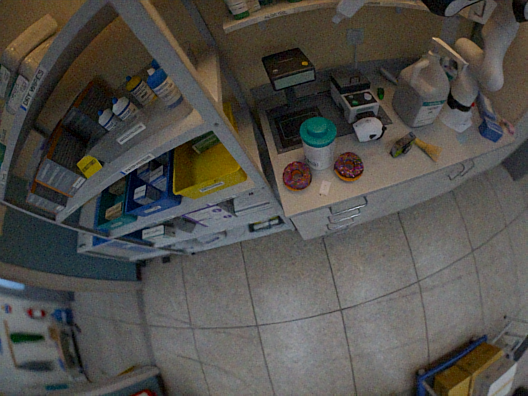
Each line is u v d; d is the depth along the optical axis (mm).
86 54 362
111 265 1434
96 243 997
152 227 1203
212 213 965
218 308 1460
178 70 246
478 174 1162
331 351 1128
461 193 1189
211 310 1467
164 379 1297
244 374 1202
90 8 85
